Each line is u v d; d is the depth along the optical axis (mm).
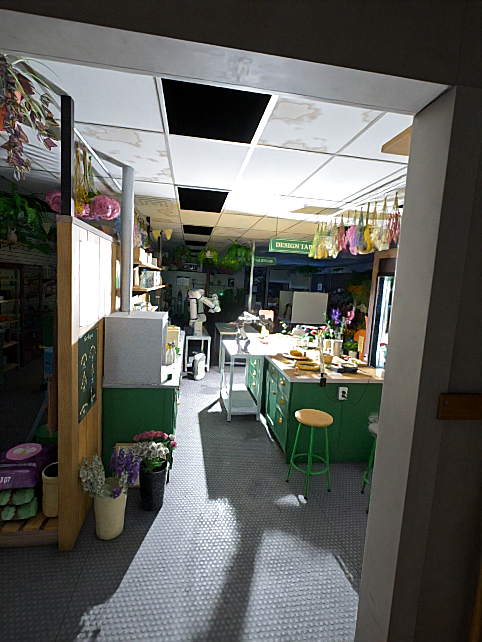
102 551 2137
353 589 1975
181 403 4755
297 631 1716
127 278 3077
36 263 7265
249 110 1856
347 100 742
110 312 2919
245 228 5964
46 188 3932
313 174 2868
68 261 1916
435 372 735
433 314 717
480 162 697
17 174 1566
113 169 3070
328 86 694
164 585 1927
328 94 723
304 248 4860
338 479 3101
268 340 5186
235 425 4134
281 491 2870
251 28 599
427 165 736
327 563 2150
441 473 779
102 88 1741
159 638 1643
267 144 2315
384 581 826
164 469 2520
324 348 4653
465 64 666
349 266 12729
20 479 2147
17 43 620
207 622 1734
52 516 2220
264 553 2199
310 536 2373
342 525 2503
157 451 2405
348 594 1941
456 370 751
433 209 711
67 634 1636
